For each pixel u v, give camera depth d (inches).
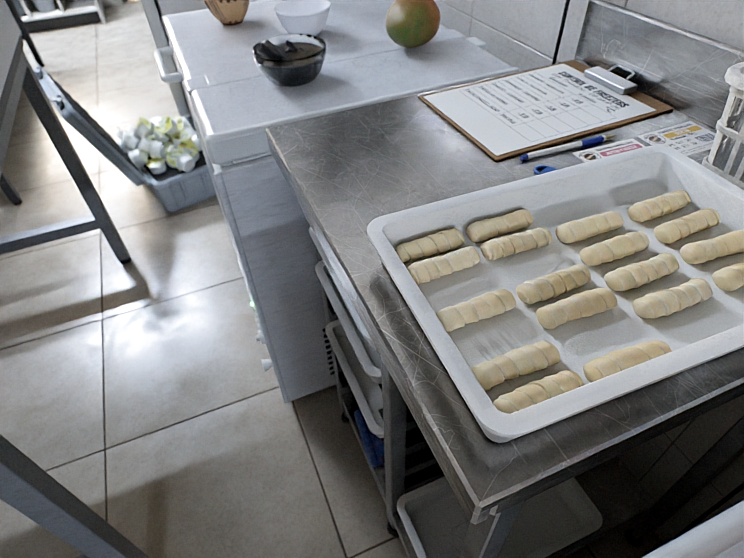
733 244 18.93
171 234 78.14
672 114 28.34
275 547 44.41
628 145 26.02
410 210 19.94
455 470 13.96
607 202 22.27
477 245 20.48
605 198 22.49
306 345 48.44
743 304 17.59
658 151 22.43
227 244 75.78
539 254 19.93
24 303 68.23
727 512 11.97
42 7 153.19
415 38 37.93
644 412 14.86
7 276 72.45
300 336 47.17
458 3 47.48
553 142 26.30
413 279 17.12
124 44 144.44
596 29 32.21
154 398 56.27
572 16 34.99
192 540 45.11
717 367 15.91
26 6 150.34
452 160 25.68
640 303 17.02
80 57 138.00
